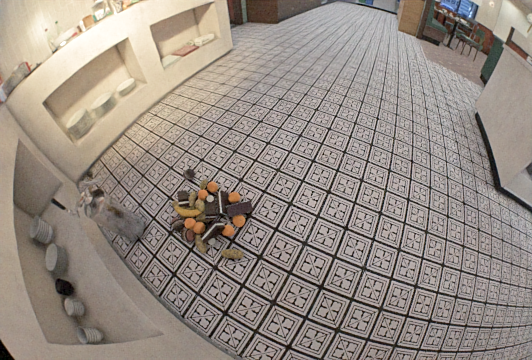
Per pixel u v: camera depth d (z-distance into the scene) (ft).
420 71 6.388
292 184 3.387
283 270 2.510
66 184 2.586
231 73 5.921
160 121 4.589
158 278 2.340
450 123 4.405
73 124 2.960
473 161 3.533
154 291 2.200
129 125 4.495
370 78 5.678
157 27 4.743
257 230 2.893
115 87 4.403
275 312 2.135
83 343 0.723
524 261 1.630
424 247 2.515
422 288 2.105
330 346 1.779
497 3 7.337
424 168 3.488
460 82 6.263
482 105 4.107
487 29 10.559
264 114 4.554
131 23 3.177
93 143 3.518
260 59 6.512
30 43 1.655
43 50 2.230
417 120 4.429
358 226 2.866
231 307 2.168
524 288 1.222
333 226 2.894
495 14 8.497
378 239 2.704
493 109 3.461
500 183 2.806
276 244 2.753
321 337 1.877
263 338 1.897
